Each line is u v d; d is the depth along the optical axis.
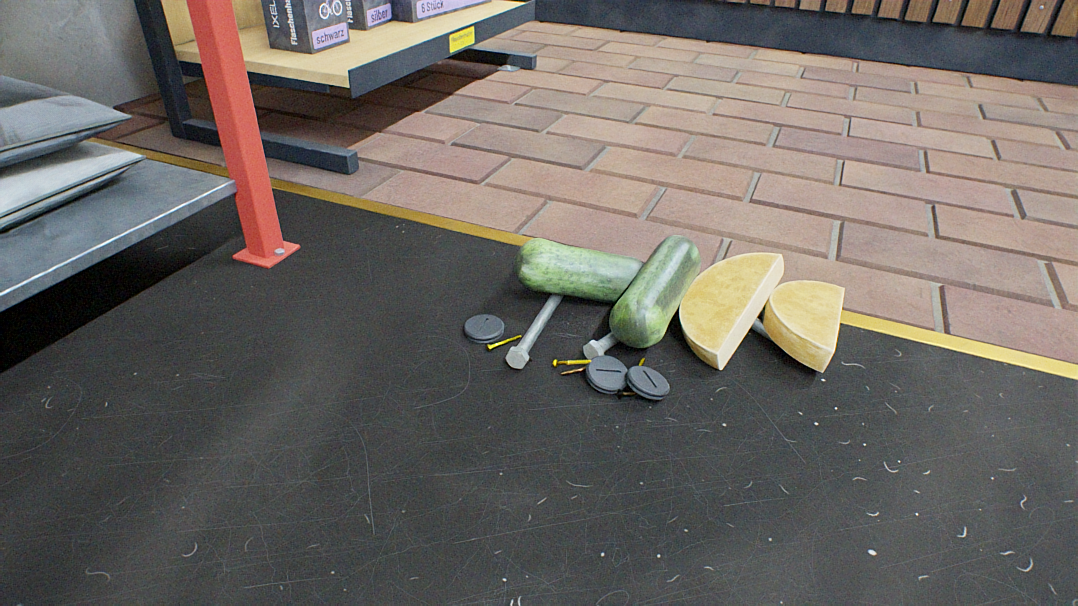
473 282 0.743
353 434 0.546
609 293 0.684
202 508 0.480
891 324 0.694
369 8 1.149
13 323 0.660
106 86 1.203
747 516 0.486
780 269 0.670
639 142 1.122
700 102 1.320
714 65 1.566
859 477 0.519
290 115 1.214
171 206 0.662
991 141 1.191
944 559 0.459
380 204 0.901
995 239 0.862
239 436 0.540
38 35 1.079
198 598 0.422
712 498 0.499
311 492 0.495
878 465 0.530
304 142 1.005
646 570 0.447
